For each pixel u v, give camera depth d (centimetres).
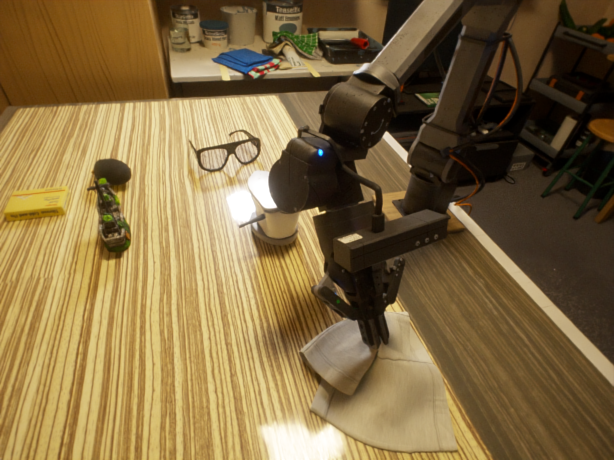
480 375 48.3
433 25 38.2
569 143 231.9
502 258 66.0
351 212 39.1
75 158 80.3
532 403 45.9
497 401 45.8
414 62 38.2
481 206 198.9
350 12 170.9
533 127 249.6
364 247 32.3
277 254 62.4
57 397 42.6
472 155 194.8
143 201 70.7
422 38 38.0
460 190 209.4
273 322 52.2
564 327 55.4
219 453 39.4
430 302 56.9
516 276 62.8
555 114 251.5
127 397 43.1
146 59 108.6
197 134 92.2
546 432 43.4
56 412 41.3
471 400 45.7
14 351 46.4
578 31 193.8
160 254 60.6
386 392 42.1
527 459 41.1
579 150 187.4
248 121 99.6
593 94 198.9
